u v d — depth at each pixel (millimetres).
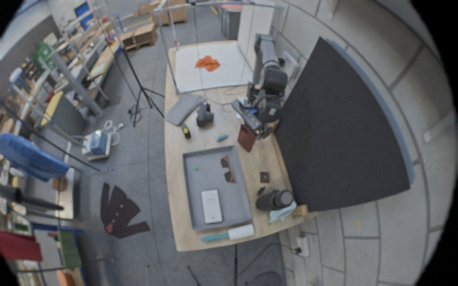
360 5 147
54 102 1088
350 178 301
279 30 682
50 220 1076
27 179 504
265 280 1000
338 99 314
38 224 614
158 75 2130
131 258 1084
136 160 1542
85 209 1256
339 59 263
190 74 971
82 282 660
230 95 898
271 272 1041
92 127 1747
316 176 462
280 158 711
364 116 236
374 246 237
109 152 1557
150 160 1544
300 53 597
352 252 346
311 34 458
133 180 1446
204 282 1023
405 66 109
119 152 1581
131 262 1063
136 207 1322
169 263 1101
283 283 975
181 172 701
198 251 1169
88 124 1775
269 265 1086
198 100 869
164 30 3011
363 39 222
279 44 743
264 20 619
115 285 890
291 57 661
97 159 1538
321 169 433
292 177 632
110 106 1898
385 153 181
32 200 344
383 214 239
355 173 282
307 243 729
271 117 415
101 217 1236
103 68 1466
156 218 1293
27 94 1929
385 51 160
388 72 182
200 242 567
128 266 1036
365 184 244
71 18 2823
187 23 3154
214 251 1171
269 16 559
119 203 1325
